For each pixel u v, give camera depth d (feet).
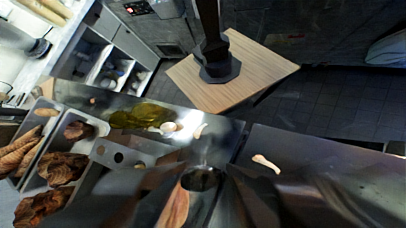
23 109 2.130
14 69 2.777
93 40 3.458
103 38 3.172
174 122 1.068
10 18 2.505
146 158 0.696
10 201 1.309
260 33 2.478
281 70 1.266
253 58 1.404
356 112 2.877
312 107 3.190
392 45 1.846
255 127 0.838
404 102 2.653
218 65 1.232
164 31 3.360
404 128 2.560
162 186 0.245
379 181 0.591
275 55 1.326
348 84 3.058
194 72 1.638
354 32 2.078
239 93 1.356
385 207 0.565
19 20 2.600
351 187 0.617
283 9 2.007
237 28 2.625
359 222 0.580
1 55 2.574
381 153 0.611
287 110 3.367
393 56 2.026
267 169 0.755
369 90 2.895
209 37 0.858
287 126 3.275
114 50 3.793
